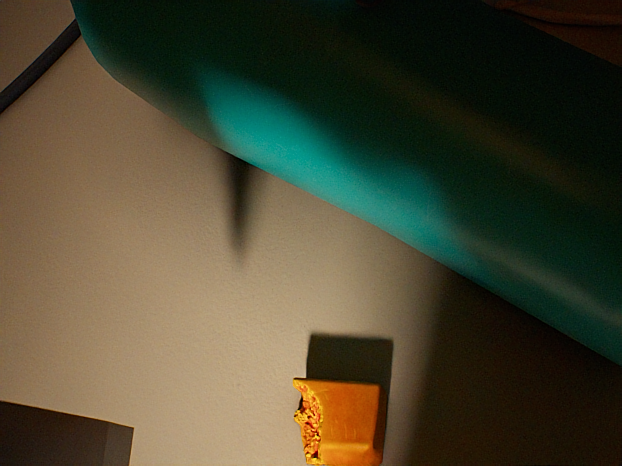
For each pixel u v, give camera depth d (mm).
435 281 170
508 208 117
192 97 159
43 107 262
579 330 123
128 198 220
